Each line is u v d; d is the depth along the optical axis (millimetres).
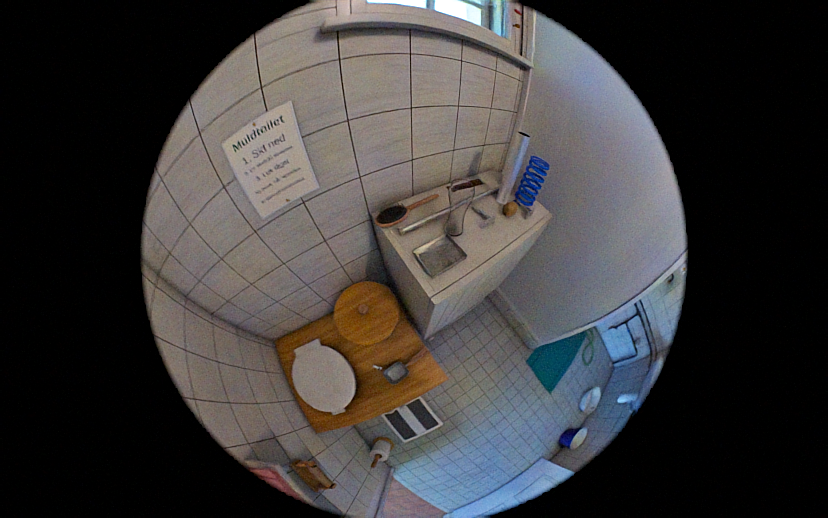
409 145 408
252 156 202
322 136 276
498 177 639
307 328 744
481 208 527
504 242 454
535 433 598
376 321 581
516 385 906
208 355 195
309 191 347
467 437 708
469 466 520
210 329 269
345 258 593
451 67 256
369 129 322
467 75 287
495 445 620
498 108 420
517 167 423
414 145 415
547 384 849
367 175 413
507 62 256
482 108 401
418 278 399
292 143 244
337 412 501
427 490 365
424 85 283
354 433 684
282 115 186
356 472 324
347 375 607
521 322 1051
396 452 647
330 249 522
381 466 502
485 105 394
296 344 691
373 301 622
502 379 950
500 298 1167
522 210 531
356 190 428
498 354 1061
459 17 110
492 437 675
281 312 578
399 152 410
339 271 623
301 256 469
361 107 270
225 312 366
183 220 127
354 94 239
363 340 543
